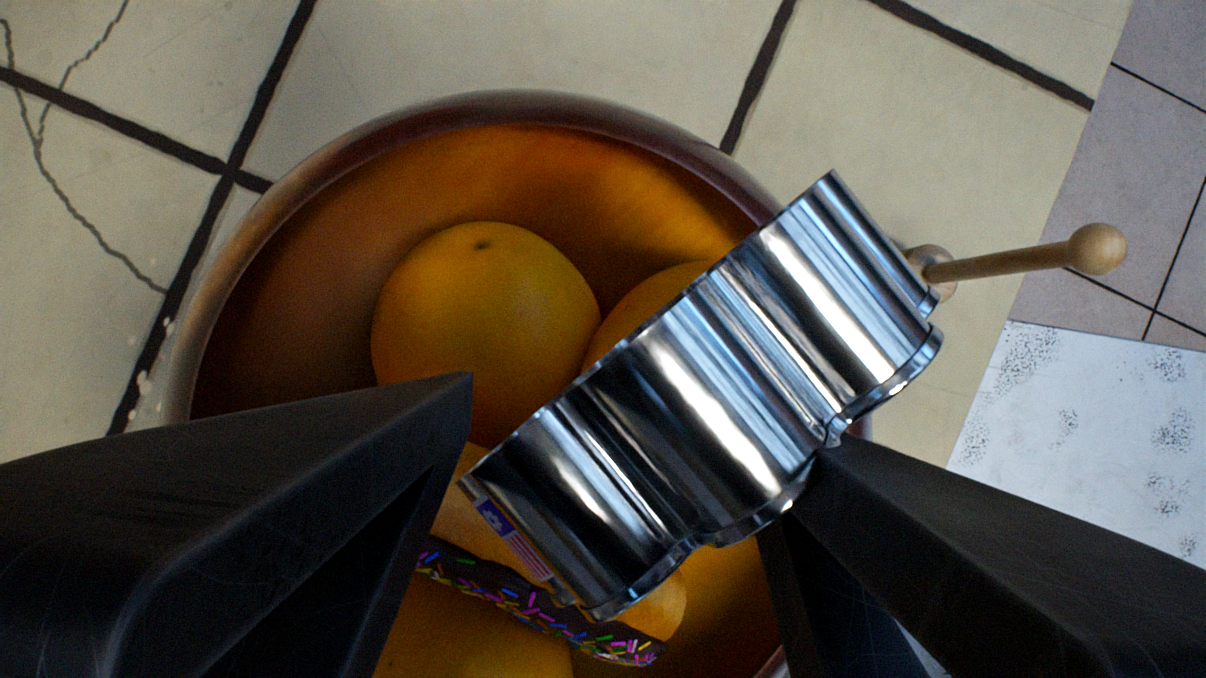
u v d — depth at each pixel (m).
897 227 0.285
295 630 0.083
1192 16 1.257
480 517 0.158
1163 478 0.463
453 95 0.218
